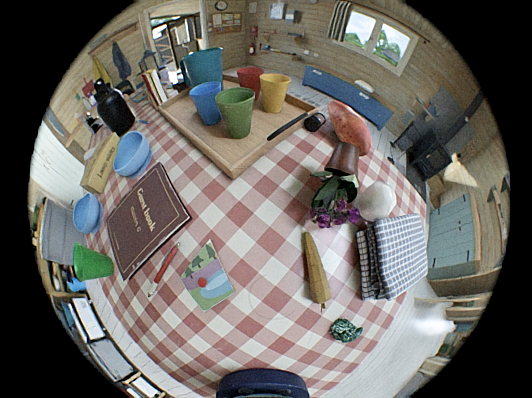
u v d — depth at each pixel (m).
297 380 0.098
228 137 0.291
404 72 0.724
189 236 0.214
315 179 0.270
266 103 0.306
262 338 0.157
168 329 0.140
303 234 0.229
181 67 0.259
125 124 0.291
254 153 0.247
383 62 0.834
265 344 0.152
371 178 0.286
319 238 0.228
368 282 0.181
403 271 0.145
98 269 0.109
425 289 0.742
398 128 1.526
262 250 0.216
